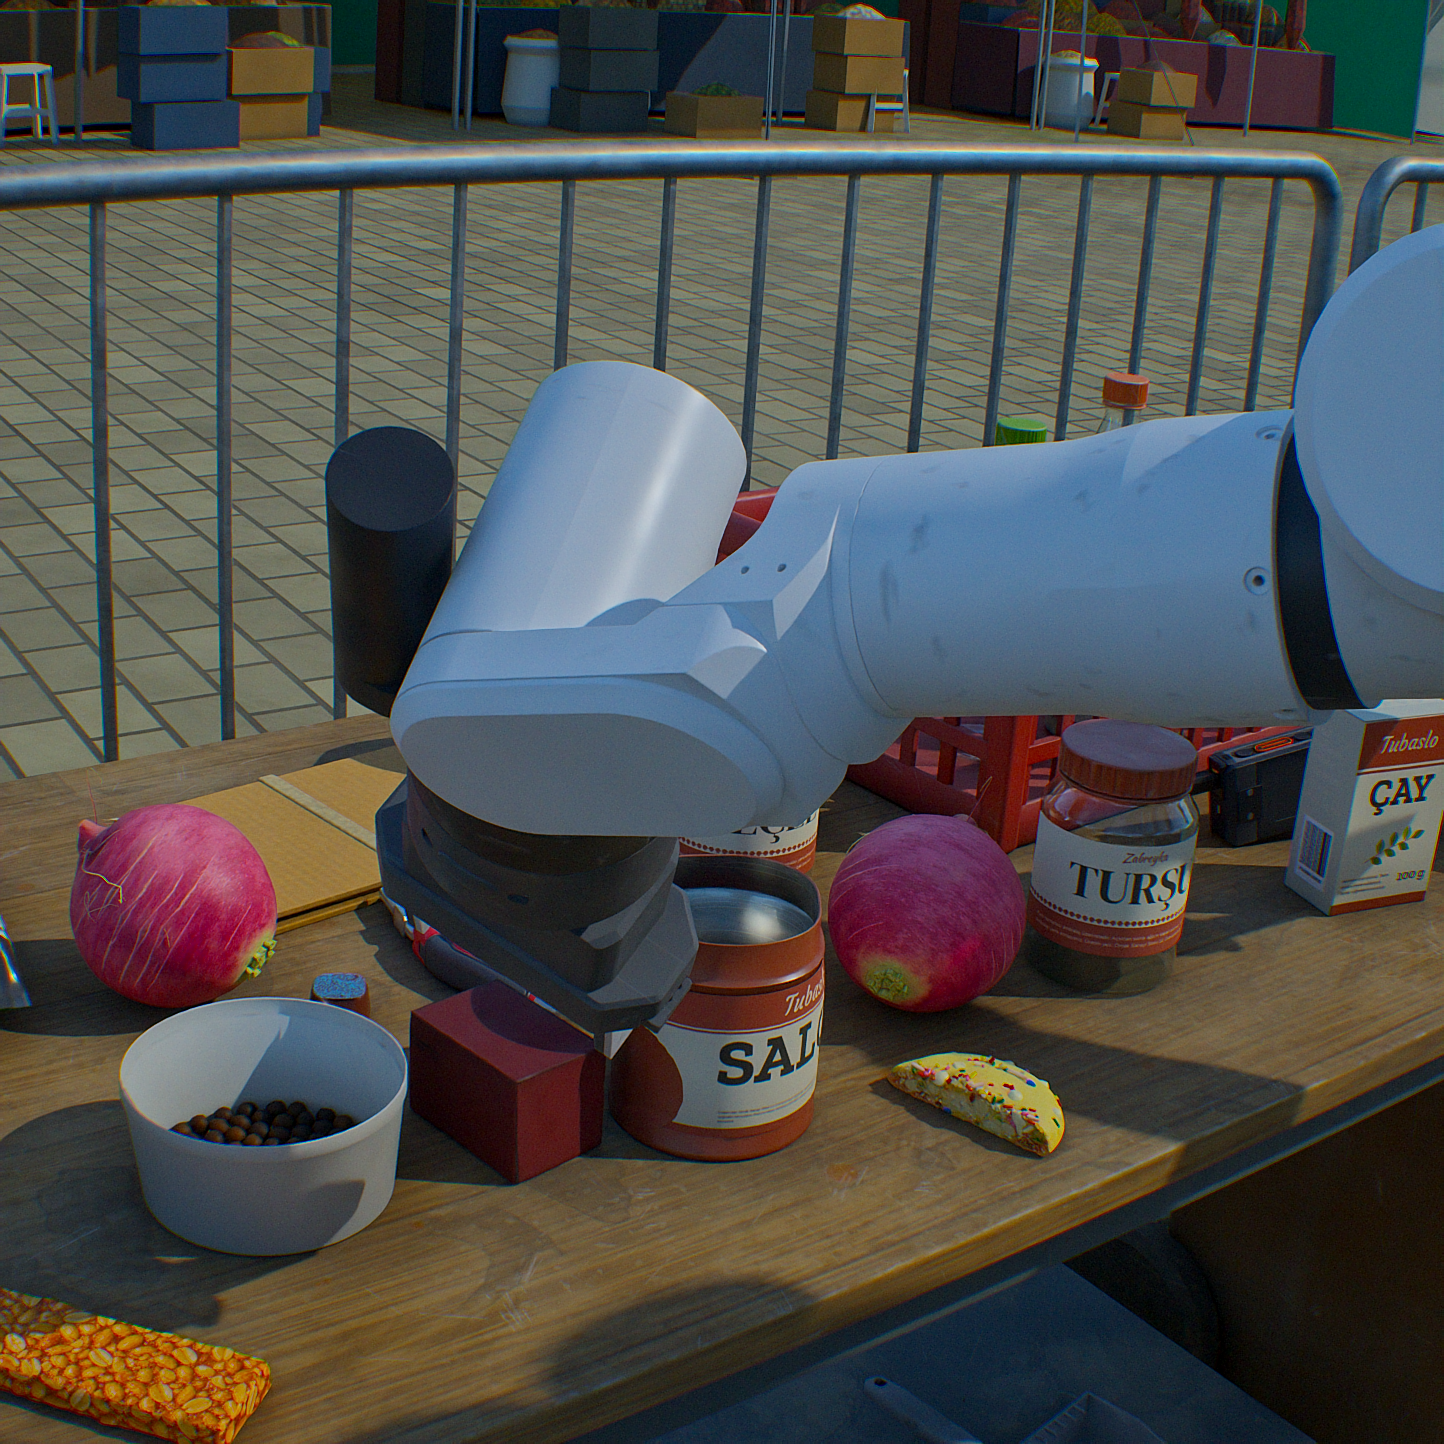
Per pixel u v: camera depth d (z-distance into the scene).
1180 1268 1.856
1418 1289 1.652
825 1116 0.933
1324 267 2.635
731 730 0.491
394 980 1.023
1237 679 0.445
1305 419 0.396
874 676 0.493
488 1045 0.872
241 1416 0.701
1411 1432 1.688
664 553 0.549
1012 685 0.478
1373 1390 1.716
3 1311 0.732
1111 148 2.335
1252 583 0.434
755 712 0.490
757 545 0.497
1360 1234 1.694
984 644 0.473
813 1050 0.903
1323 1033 1.029
